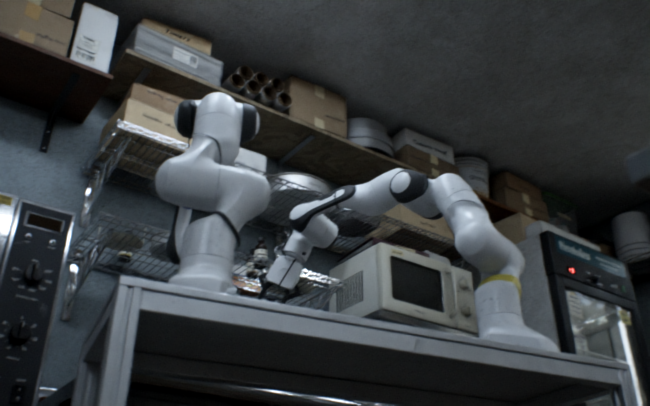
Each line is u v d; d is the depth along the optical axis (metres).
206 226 1.425
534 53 2.859
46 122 2.490
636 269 3.692
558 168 3.632
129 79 2.588
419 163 3.184
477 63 2.915
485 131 3.343
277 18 2.690
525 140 3.408
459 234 1.759
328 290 2.498
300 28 2.737
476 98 3.121
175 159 1.492
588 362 1.524
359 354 1.467
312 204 2.210
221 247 1.414
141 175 2.540
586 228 4.227
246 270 2.509
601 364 1.538
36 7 2.293
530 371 1.444
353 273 2.730
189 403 1.651
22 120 2.438
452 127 3.315
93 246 2.193
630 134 3.361
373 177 3.193
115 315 1.110
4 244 1.547
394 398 1.671
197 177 1.473
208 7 2.640
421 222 2.988
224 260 1.406
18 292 1.526
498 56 2.876
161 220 2.601
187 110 1.735
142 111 2.372
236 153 1.614
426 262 2.751
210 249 1.400
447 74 2.977
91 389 1.374
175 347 1.429
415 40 2.795
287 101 2.808
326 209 2.181
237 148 1.610
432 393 1.726
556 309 2.794
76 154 2.507
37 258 1.583
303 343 1.404
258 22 2.709
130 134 2.319
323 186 2.709
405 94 3.097
